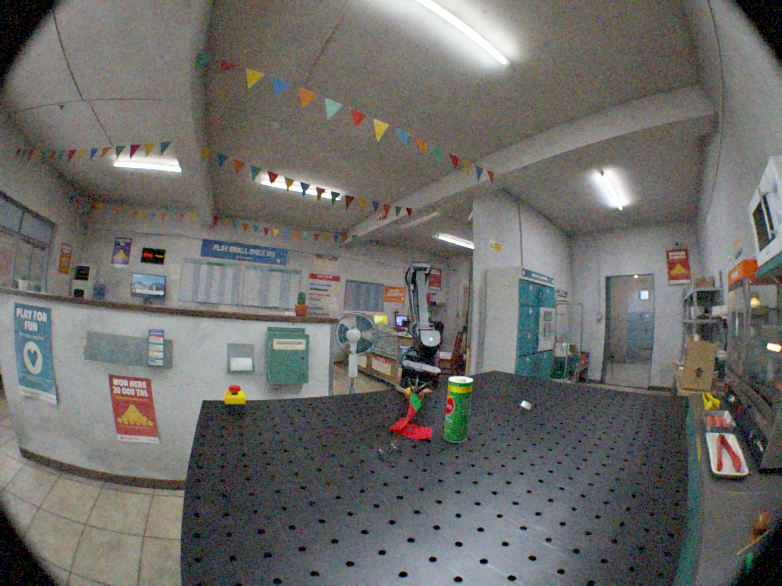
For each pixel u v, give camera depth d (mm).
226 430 561
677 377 1174
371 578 207
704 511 139
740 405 326
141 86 1052
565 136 1760
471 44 1169
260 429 614
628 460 398
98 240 2889
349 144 2485
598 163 2177
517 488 406
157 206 3623
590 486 354
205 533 213
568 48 978
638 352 6012
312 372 1607
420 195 3489
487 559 233
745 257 761
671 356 2818
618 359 5762
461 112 1898
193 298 4105
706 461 272
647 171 1973
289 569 200
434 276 7446
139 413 958
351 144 2486
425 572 219
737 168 593
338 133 2286
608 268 4005
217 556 180
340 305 5859
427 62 1382
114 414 850
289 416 738
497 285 2771
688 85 688
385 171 3061
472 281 3007
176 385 1124
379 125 1617
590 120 1536
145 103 1263
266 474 418
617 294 5994
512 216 3345
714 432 358
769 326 258
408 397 961
